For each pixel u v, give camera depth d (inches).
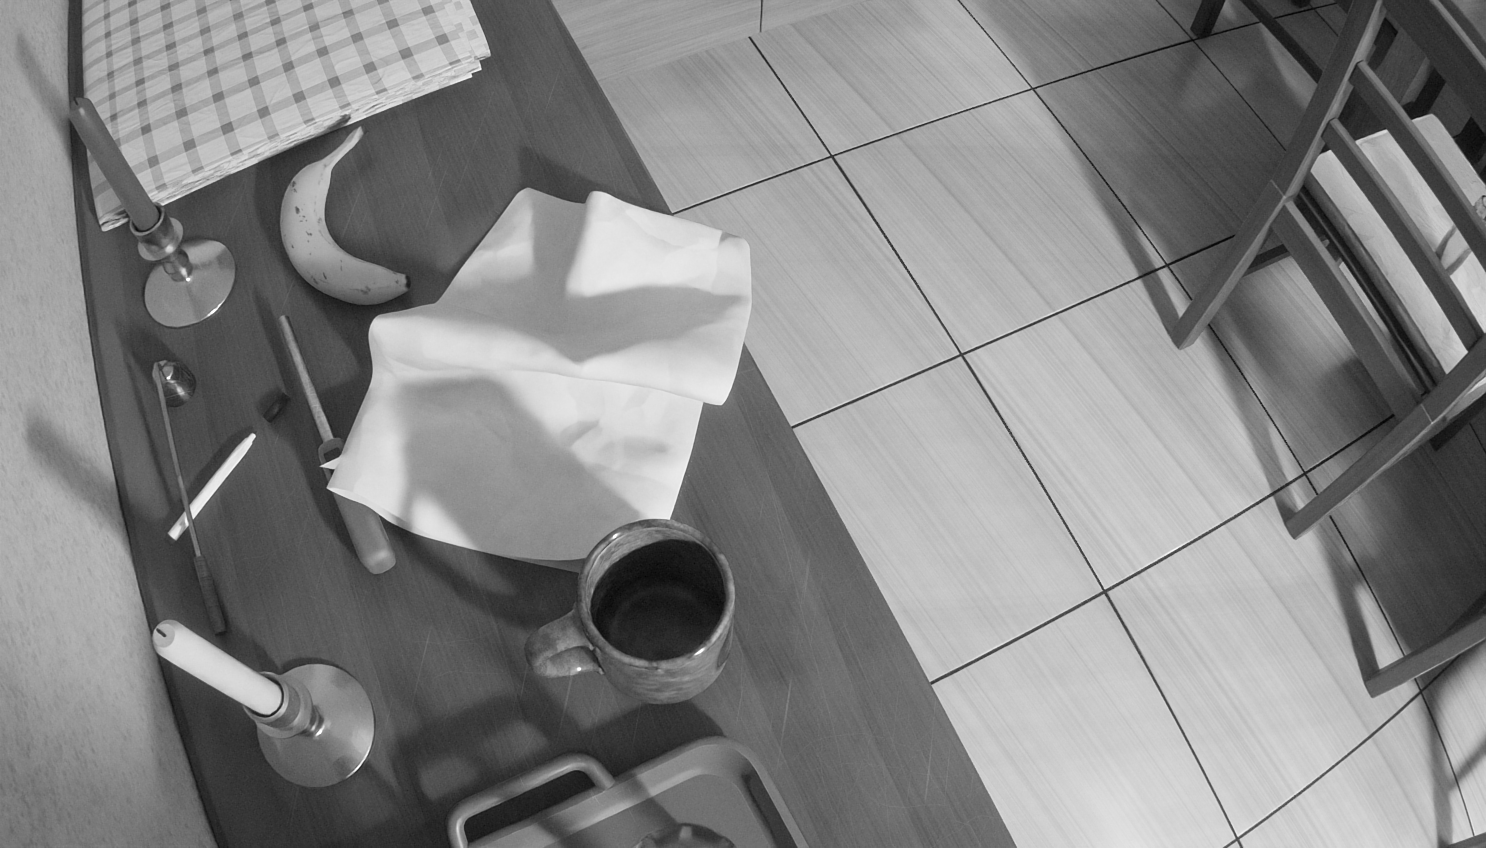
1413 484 64.39
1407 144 41.28
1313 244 52.65
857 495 64.42
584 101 35.85
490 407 30.94
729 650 27.36
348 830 25.94
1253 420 66.45
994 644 60.52
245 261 33.26
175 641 18.81
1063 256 71.64
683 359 28.99
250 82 35.51
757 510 29.72
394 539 29.34
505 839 25.23
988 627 60.95
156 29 37.06
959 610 61.40
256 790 26.25
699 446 30.52
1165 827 55.67
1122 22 81.70
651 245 32.34
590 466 29.72
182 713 27.10
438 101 35.96
